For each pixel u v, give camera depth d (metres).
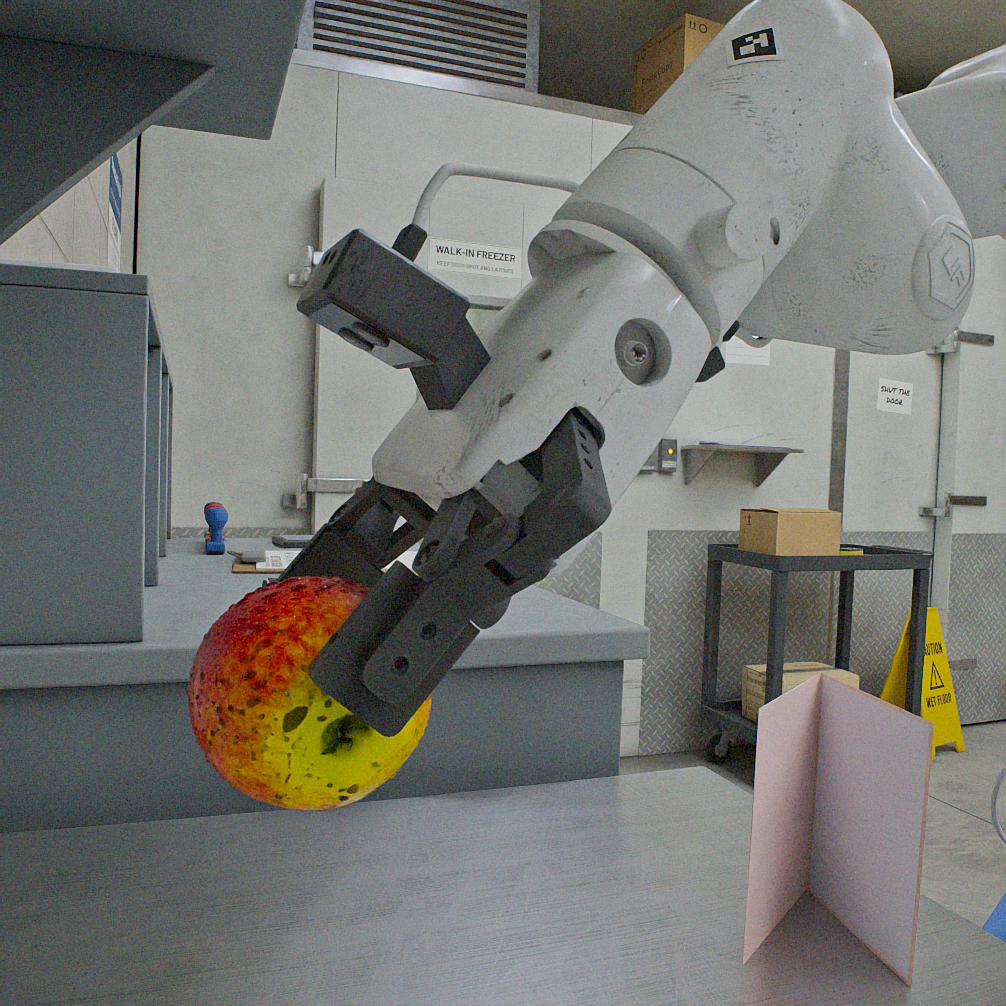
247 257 2.753
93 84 0.442
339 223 2.745
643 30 3.890
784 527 3.016
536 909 0.495
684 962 0.442
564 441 0.237
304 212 2.807
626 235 0.285
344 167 2.843
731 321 0.299
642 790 0.690
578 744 0.764
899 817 0.436
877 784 0.456
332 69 2.807
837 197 0.308
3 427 0.593
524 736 0.745
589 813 0.640
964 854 2.495
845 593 3.494
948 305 0.333
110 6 0.400
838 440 3.610
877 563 3.031
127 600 0.628
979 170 0.417
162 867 0.527
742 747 3.492
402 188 2.809
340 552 0.315
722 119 0.283
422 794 0.715
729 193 0.278
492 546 0.218
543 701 0.749
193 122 0.544
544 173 3.091
